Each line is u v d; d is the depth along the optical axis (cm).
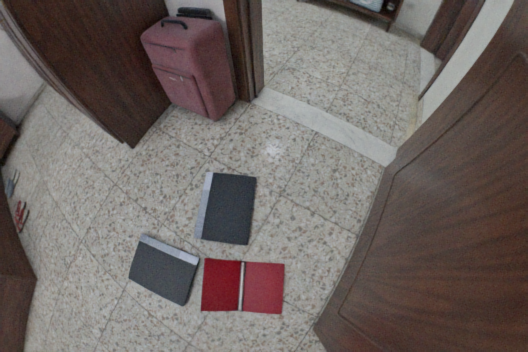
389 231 60.4
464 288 20.3
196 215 91.3
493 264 16.7
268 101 114.6
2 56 67.7
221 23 72.3
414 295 32.0
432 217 40.3
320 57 130.5
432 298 26.5
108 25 54.1
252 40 79.2
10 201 93.4
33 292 68.9
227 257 84.4
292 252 84.8
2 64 72.9
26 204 92.8
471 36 53.5
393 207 66.4
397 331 29.6
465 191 31.2
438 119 55.1
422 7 121.0
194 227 89.3
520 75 16.3
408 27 149.5
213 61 75.1
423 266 34.7
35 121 125.2
